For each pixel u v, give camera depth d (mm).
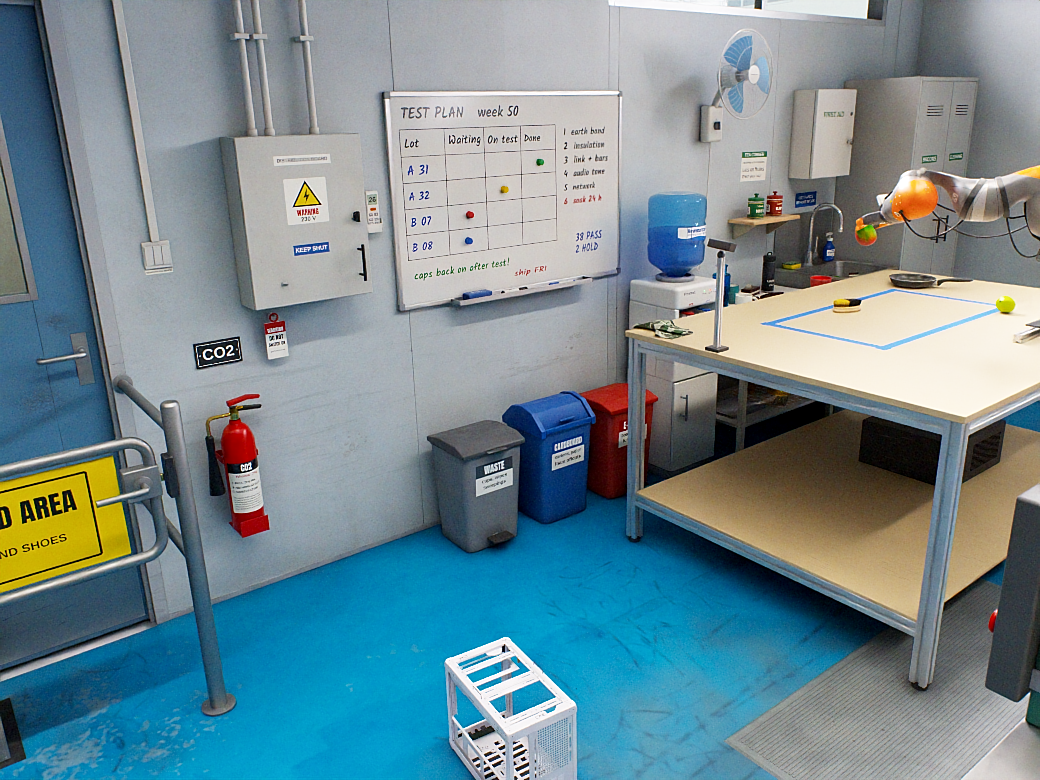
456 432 3422
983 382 2507
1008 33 4713
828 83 4651
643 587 3132
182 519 2333
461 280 3431
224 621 2988
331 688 2618
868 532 3006
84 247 2580
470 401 3620
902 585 2667
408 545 3488
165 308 2754
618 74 3710
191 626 2963
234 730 2448
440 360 3474
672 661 2704
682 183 4118
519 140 3448
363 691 2601
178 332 2797
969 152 5010
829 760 2270
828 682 2581
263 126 2814
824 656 2709
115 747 2393
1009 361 2705
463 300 3376
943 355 2790
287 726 2458
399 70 3068
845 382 2540
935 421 2313
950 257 5039
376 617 2987
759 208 4326
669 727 2414
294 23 2799
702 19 3948
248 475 2919
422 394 3458
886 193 4671
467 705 2526
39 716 2528
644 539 3486
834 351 2869
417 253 3275
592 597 3076
